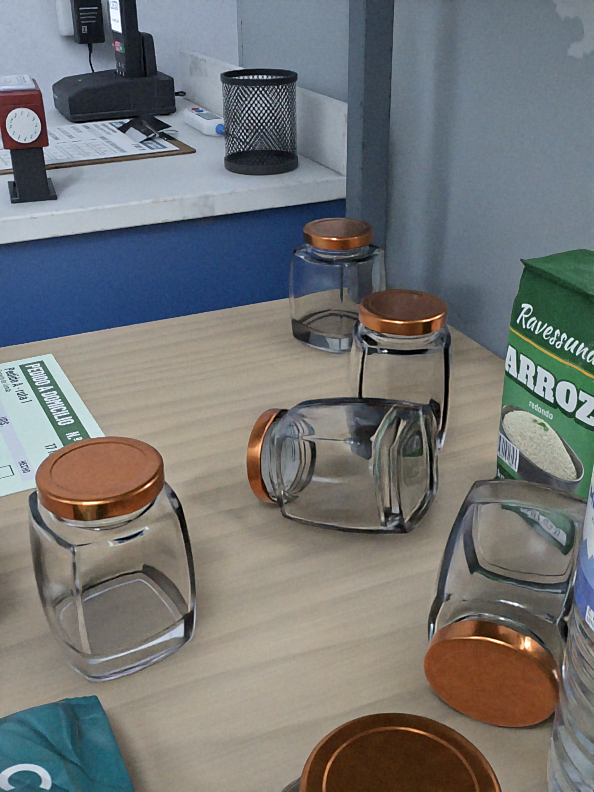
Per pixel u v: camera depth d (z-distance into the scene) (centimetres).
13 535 55.7
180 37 148.7
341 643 47.0
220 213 90.8
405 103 93.9
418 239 96.9
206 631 47.9
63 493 41.2
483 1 78.8
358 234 75.7
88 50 143.7
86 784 35.7
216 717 42.7
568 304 49.7
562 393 50.9
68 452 44.5
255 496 59.2
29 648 46.9
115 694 44.0
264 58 125.1
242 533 55.6
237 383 74.0
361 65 78.4
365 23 76.6
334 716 42.6
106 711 43.0
